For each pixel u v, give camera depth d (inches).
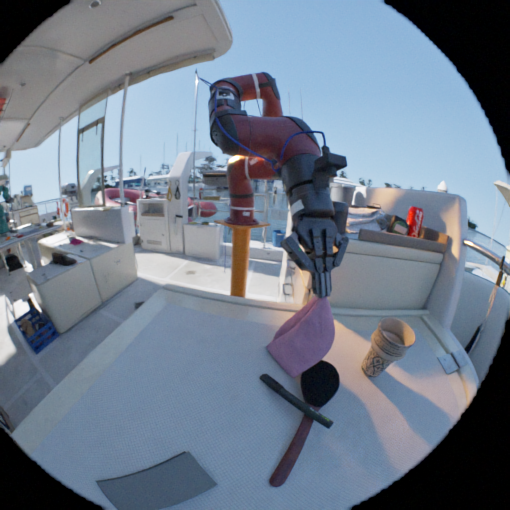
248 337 13.63
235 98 14.16
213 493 2.72
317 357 9.10
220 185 85.72
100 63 30.12
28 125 42.52
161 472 3.42
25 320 27.90
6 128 32.21
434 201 13.41
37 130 55.57
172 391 8.56
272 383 8.79
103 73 36.29
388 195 25.53
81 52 20.69
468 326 9.55
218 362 11.15
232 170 33.15
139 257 92.39
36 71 15.73
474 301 9.66
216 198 87.78
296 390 8.62
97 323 42.21
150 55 34.19
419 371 6.58
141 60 35.74
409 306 14.69
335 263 9.55
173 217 92.76
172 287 20.89
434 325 10.26
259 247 96.03
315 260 9.48
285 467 3.84
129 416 6.29
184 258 93.78
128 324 13.94
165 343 12.48
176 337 13.25
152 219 95.91
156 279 71.20
